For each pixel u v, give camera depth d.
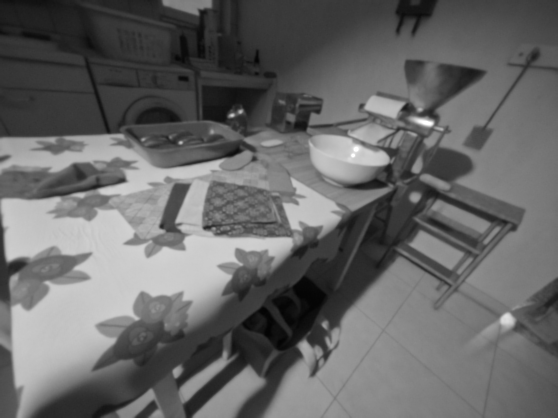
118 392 0.299
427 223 1.297
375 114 0.740
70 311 0.279
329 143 0.791
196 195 0.491
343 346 1.059
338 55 1.574
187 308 0.315
